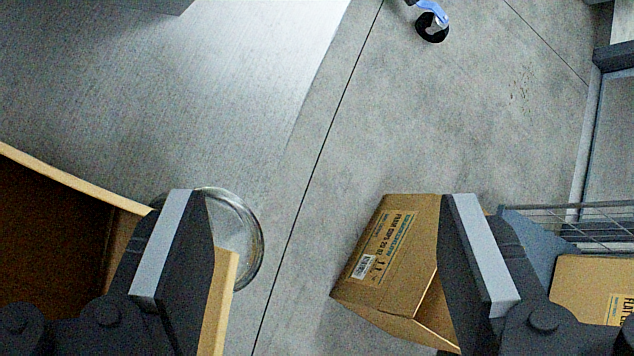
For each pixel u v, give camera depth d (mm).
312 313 1428
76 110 366
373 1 1818
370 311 1382
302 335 1384
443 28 1874
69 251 329
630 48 2759
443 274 113
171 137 438
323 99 1606
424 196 1574
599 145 2703
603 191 2532
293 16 565
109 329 57
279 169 1449
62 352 53
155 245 79
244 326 1254
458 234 99
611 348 77
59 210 330
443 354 1772
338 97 1650
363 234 1615
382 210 1650
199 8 478
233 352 1206
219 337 153
